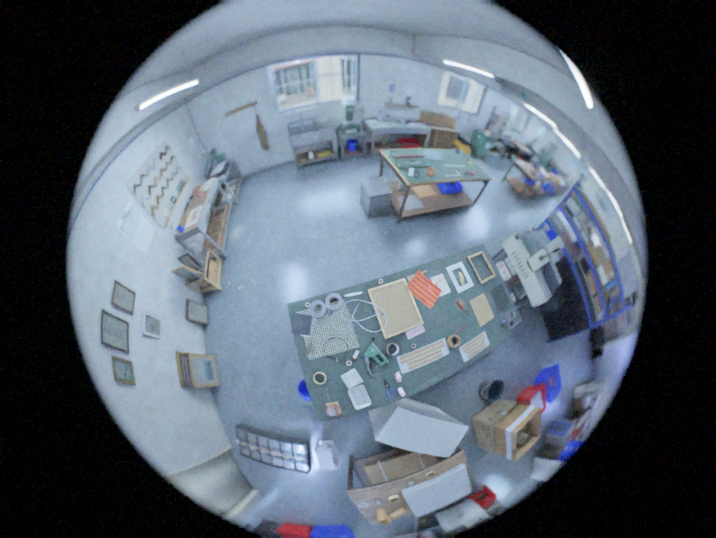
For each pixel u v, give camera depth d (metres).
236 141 2.695
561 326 1.405
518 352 1.731
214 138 2.356
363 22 0.994
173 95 0.731
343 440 1.351
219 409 1.348
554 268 1.386
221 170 2.477
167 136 1.167
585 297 0.967
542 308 1.866
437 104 3.173
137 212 0.885
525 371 1.555
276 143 3.170
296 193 3.125
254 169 3.497
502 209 3.119
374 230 2.709
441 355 1.120
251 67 1.445
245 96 1.943
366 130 3.566
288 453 1.103
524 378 1.500
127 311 0.608
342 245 2.576
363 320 1.262
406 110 3.225
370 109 3.079
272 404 1.528
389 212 2.892
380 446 1.303
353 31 1.299
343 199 3.028
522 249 1.536
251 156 3.177
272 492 0.680
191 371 1.216
